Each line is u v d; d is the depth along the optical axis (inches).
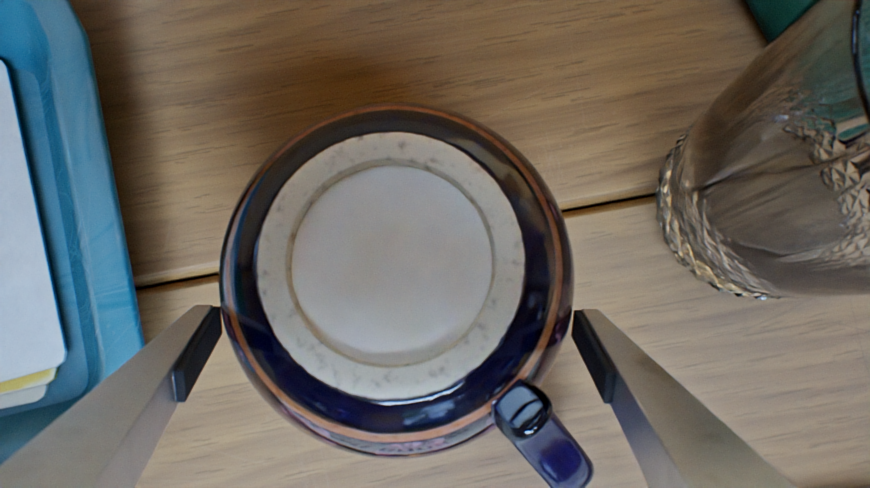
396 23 9.76
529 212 6.31
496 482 8.93
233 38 9.72
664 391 5.58
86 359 8.94
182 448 8.96
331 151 6.19
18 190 9.01
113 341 7.97
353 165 6.17
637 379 5.75
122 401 5.20
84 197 8.19
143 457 5.13
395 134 6.23
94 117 8.33
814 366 9.16
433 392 5.95
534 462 7.10
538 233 6.30
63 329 9.00
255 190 6.43
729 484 4.49
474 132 6.54
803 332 9.22
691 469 4.62
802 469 8.98
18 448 8.22
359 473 8.93
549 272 6.31
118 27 9.72
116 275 8.07
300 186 6.13
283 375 6.12
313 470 8.93
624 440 9.01
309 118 9.57
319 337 6.03
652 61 9.72
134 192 9.41
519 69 9.69
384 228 6.20
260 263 6.06
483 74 9.67
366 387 5.90
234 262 6.32
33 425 8.62
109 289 8.05
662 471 4.89
